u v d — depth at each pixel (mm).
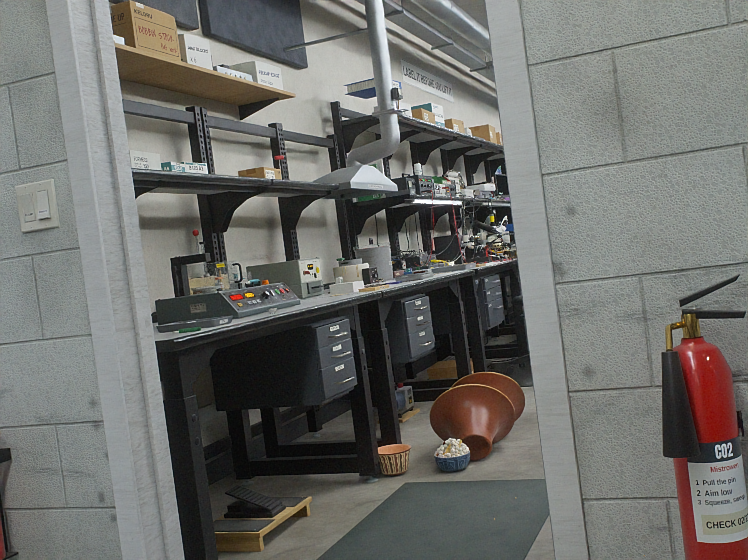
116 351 2023
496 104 10271
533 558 2515
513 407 3816
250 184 3700
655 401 1598
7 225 2127
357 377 3570
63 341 2089
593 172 1610
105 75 2090
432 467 3719
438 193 5970
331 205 5514
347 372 3324
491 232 7284
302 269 3907
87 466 2089
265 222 4681
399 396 4880
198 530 2407
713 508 1450
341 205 5337
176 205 3924
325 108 5597
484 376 4073
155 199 3781
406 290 3971
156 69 3557
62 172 2055
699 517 1463
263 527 2926
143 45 3368
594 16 1590
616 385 1622
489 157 8739
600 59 1591
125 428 2025
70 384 2090
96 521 2090
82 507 2103
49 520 2143
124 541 2049
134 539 2038
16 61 2081
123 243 2100
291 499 3234
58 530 2135
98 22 2088
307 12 5503
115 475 2045
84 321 2062
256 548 2897
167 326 2624
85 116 2015
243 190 3721
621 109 1584
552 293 1641
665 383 1427
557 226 1641
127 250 2097
